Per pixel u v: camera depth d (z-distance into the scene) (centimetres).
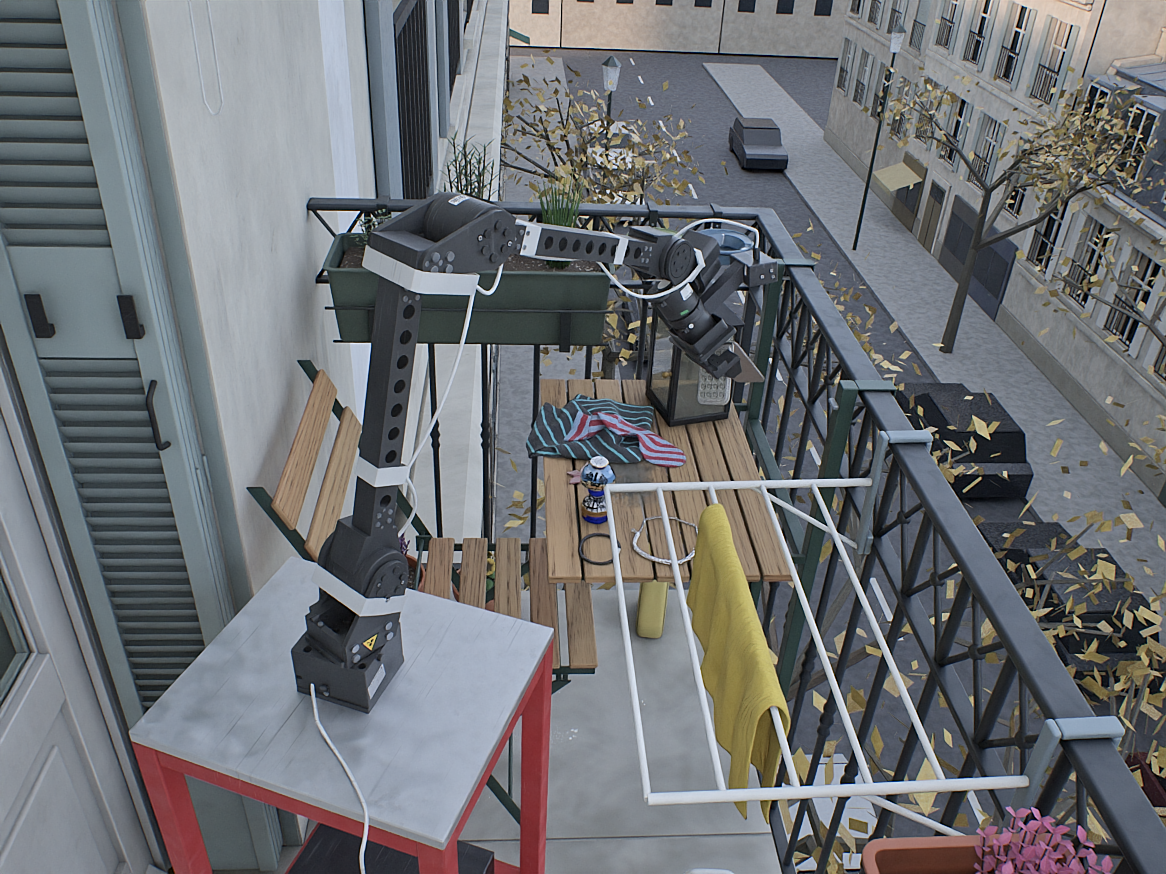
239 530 136.9
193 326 118.9
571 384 179.9
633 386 180.3
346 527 106.0
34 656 129.0
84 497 126.2
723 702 103.3
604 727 204.1
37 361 113.3
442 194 100.4
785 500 158.2
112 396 116.9
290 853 175.9
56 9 93.4
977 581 96.2
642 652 223.0
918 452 115.8
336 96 207.0
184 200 111.9
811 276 159.6
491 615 124.7
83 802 143.6
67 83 97.2
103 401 117.6
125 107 102.2
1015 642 89.1
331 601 110.9
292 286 167.5
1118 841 72.3
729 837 183.1
